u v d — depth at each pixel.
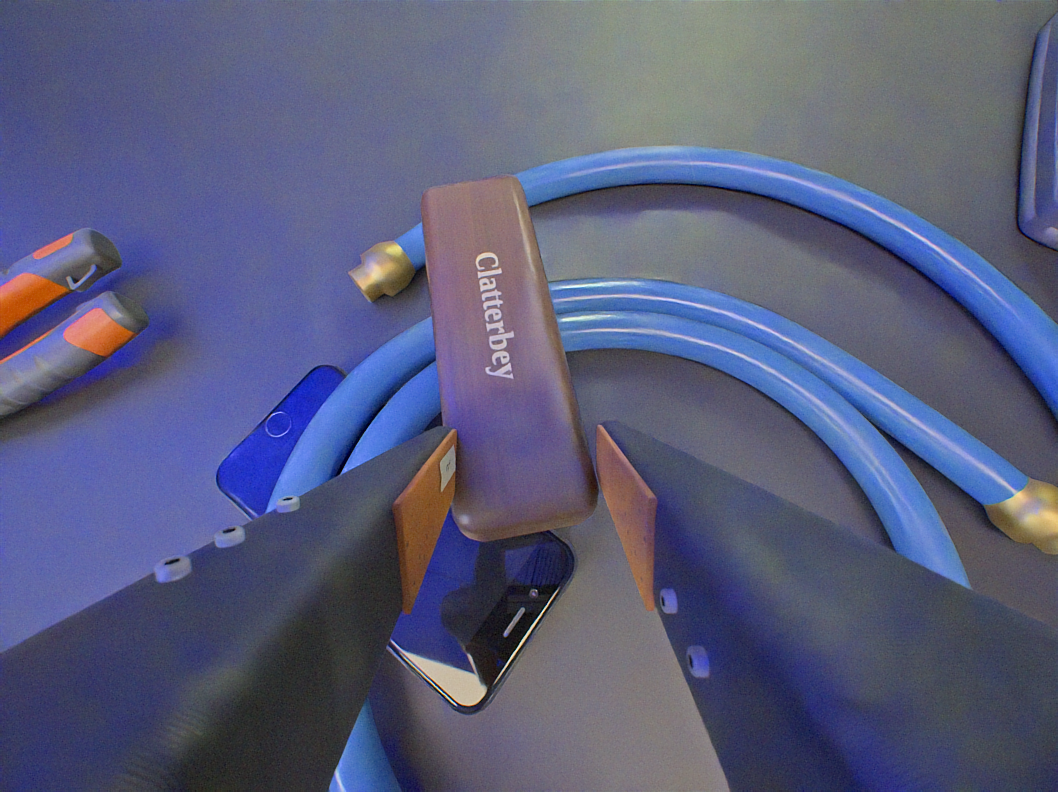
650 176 0.229
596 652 0.165
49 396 0.209
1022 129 0.244
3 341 0.220
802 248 0.222
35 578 0.181
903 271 0.216
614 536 0.179
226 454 0.196
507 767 0.154
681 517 0.051
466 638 0.151
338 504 0.057
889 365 0.200
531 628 0.152
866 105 0.254
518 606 0.154
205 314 0.221
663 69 0.269
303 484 0.153
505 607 0.154
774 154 0.244
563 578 0.157
